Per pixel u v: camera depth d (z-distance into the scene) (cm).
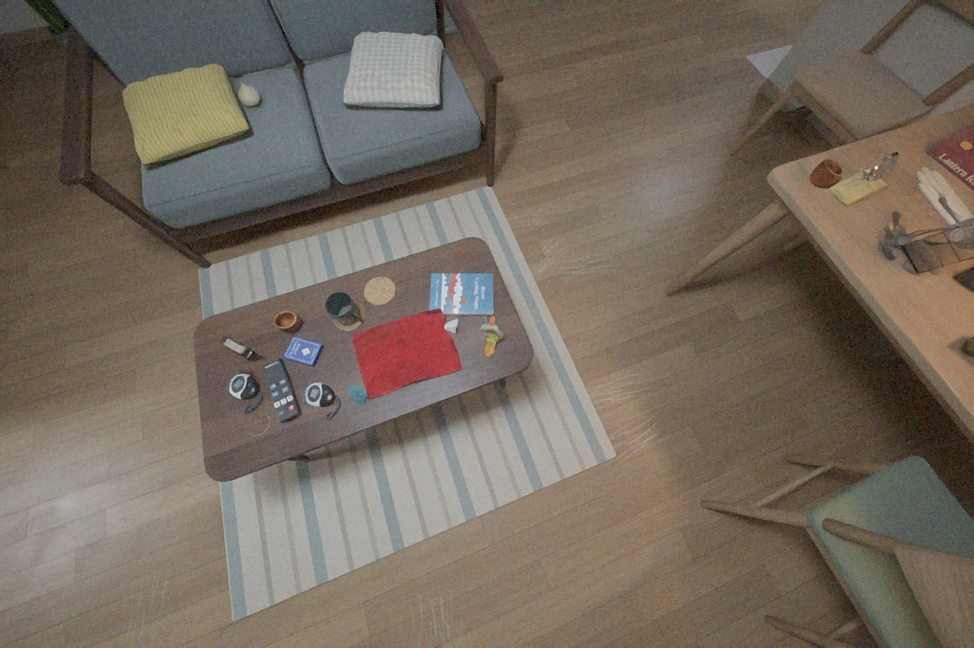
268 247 163.1
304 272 158.4
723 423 139.8
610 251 166.9
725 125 198.3
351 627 113.9
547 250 166.2
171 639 111.7
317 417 96.9
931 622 64.5
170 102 121.8
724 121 199.4
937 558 62.4
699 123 198.3
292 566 118.9
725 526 126.8
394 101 133.2
